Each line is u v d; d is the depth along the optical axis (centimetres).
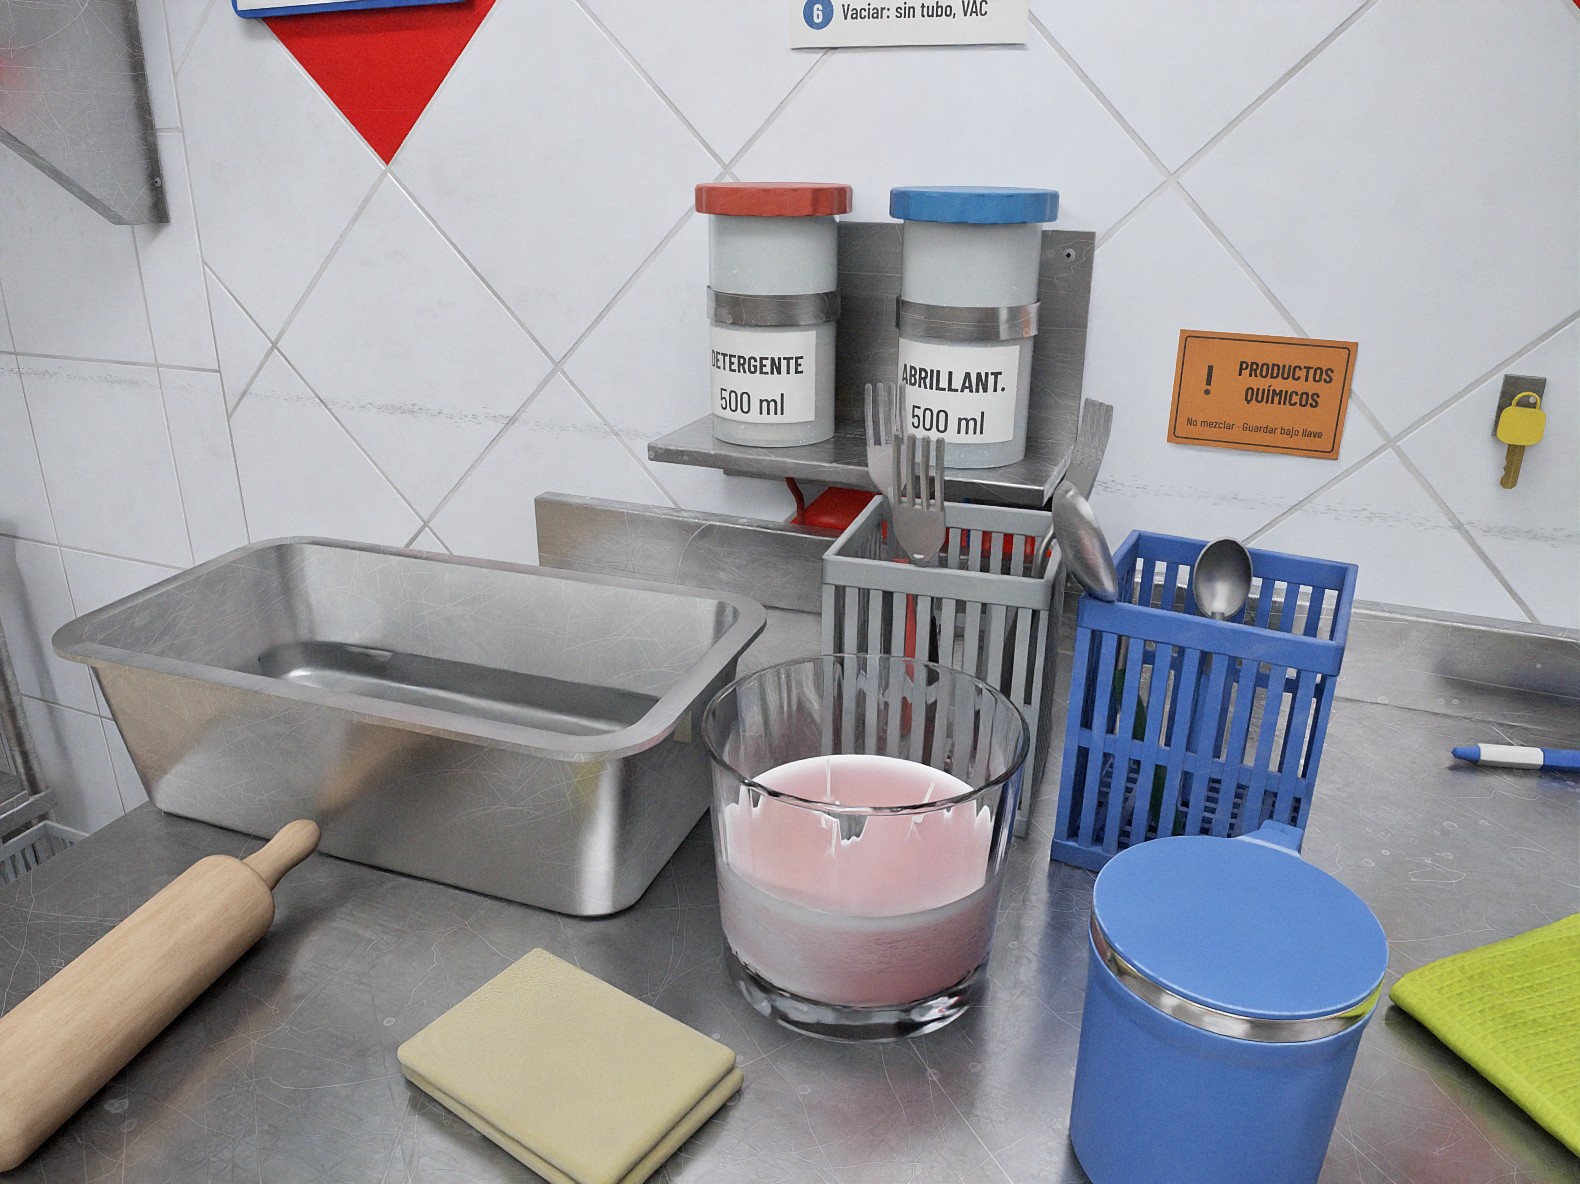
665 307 80.9
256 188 91.1
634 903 51.0
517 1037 41.0
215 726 52.1
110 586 115.7
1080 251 68.6
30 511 116.7
